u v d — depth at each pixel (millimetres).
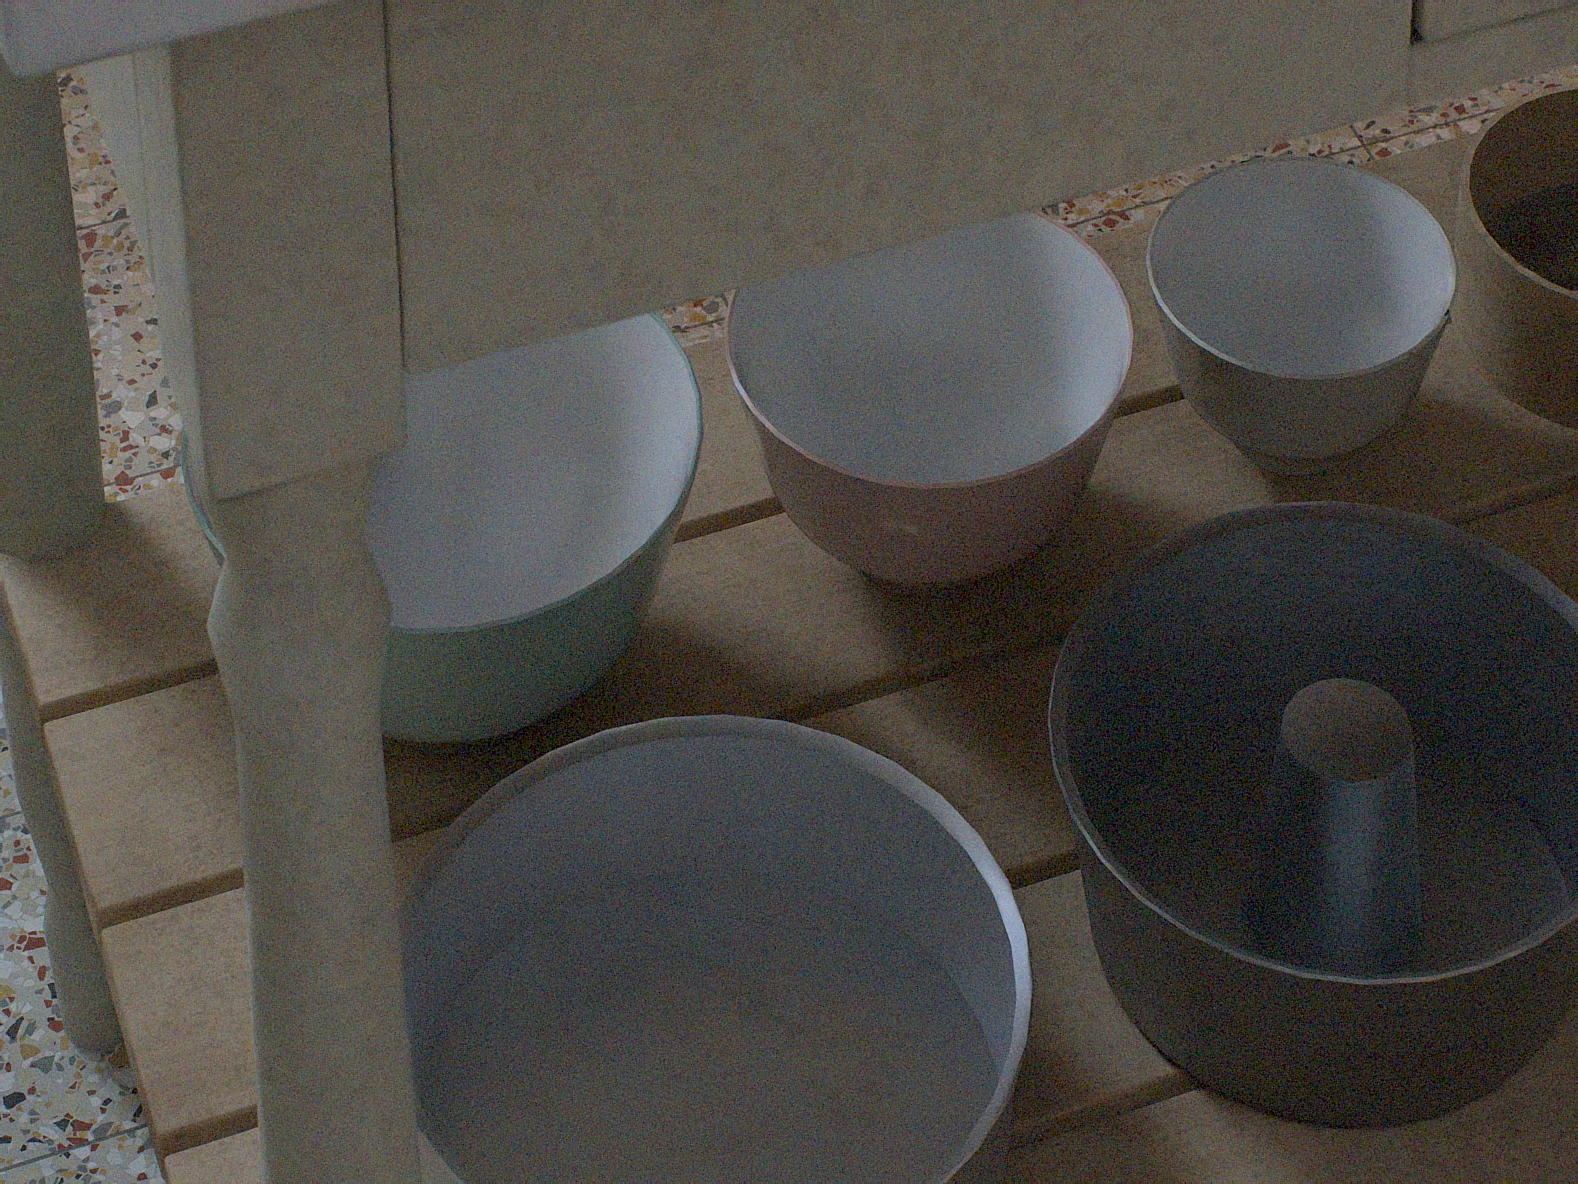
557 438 1880
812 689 1836
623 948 1727
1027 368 1924
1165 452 1941
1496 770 1784
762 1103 1670
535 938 1732
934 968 1718
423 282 1205
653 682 1840
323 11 1153
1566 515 1909
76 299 1855
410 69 1171
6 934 2106
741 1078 1679
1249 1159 1652
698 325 2429
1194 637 1786
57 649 1857
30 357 1847
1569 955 1652
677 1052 1688
